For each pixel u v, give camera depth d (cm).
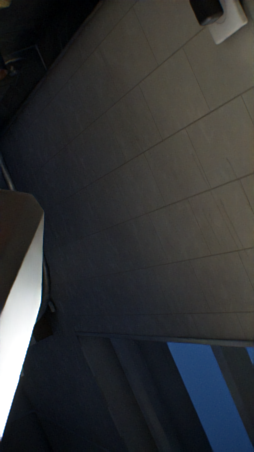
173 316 164.8
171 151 134.9
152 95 133.0
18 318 10.3
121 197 165.2
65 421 329.9
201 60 113.8
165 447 249.4
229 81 109.2
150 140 140.9
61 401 319.3
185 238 143.8
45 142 198.7
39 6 143.2
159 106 132.2
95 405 265.2
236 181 118.6
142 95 136.6
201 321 152.2
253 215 117.9
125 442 251.1
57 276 241.5
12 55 170.9
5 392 10.2
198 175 129.2
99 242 190.5
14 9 138.5
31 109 198.7
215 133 118.6
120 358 250.7
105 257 190.9
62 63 165.9
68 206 202.2
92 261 202.0
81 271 214.9
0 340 9.3
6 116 214.7
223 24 101.8
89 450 311.5
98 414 266.7
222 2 99.8
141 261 169.3
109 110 152.6
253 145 110.2
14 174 240.7
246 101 107.3
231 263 130.8
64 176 195.3
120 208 168.3
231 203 122.7
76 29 145.9
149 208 153.7
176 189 139.1
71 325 250.3
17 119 214.0
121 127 150.6
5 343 9.6
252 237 120.8
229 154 117.3
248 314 132.4
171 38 119.2
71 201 198.2
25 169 226.6
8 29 149.4
